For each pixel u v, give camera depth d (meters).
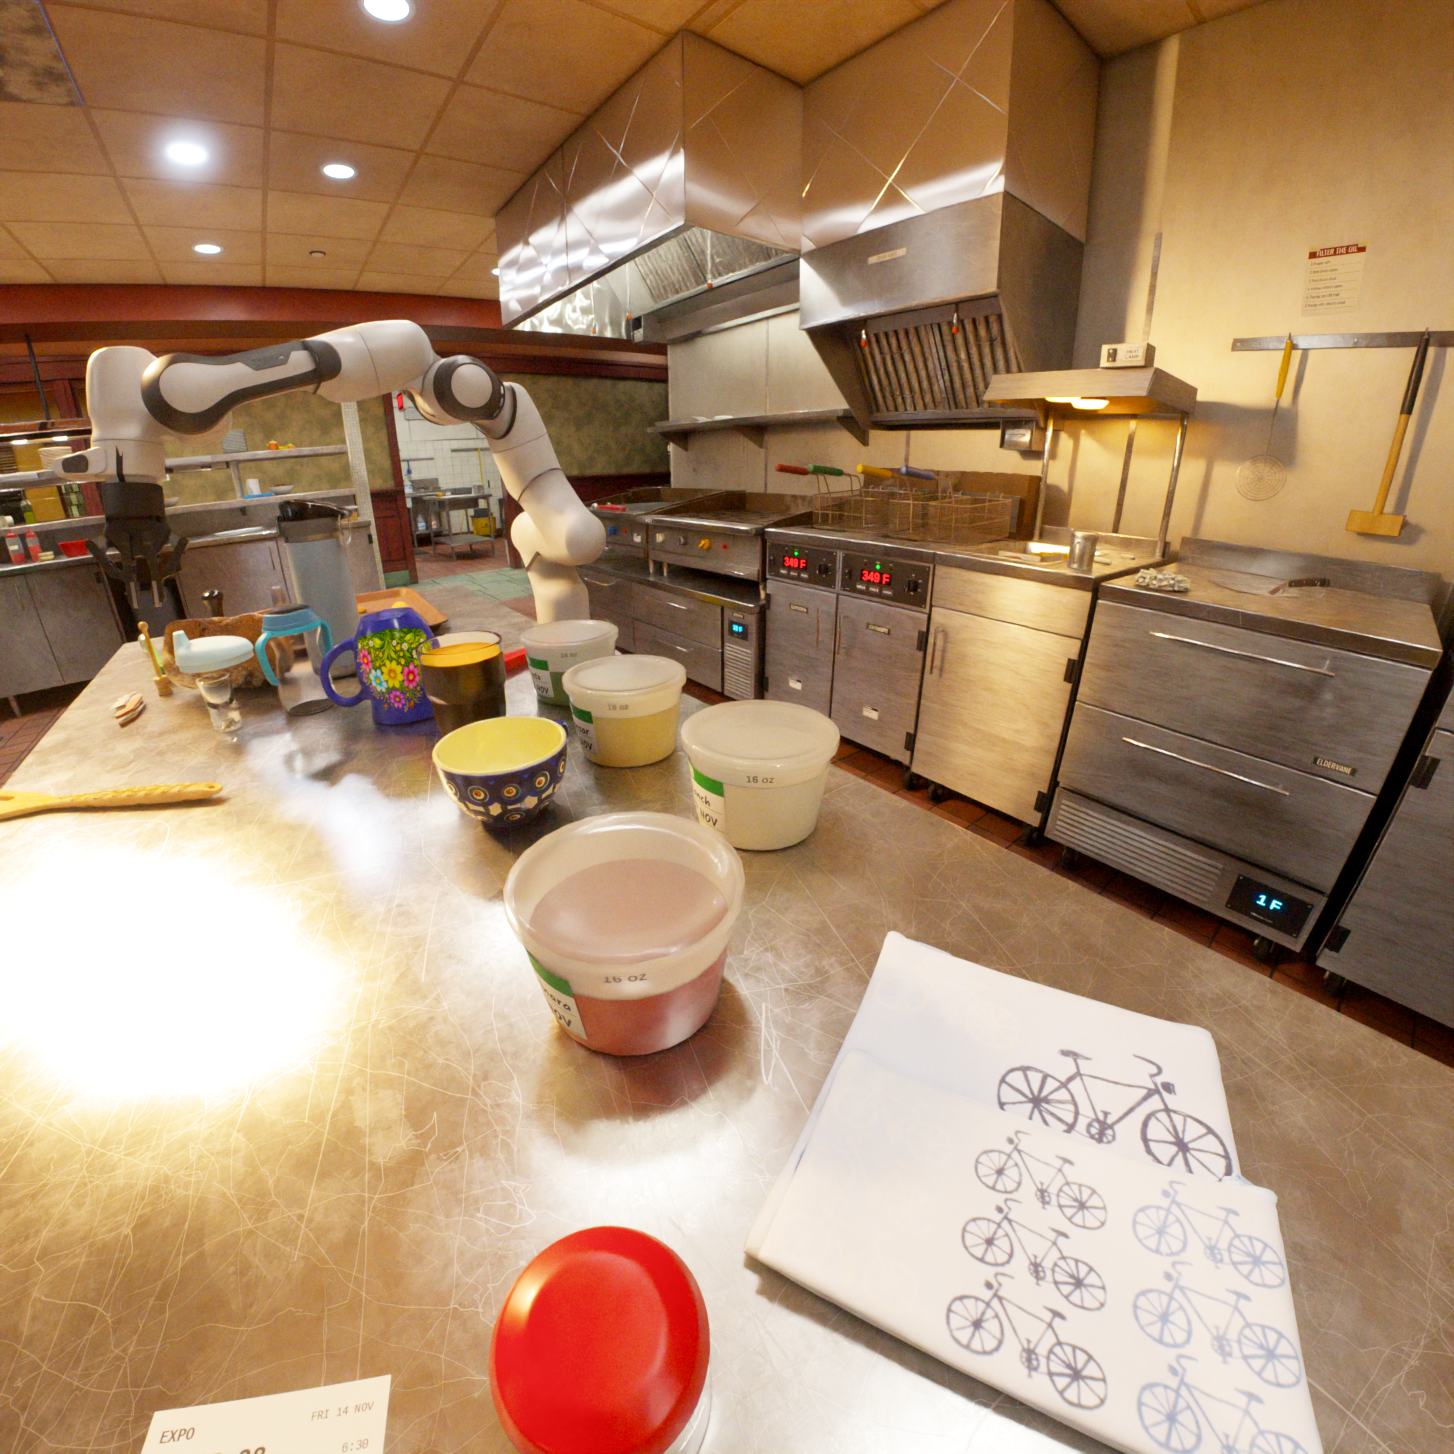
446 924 0.371
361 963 0.336
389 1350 0.168
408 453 9.973
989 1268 0.181
